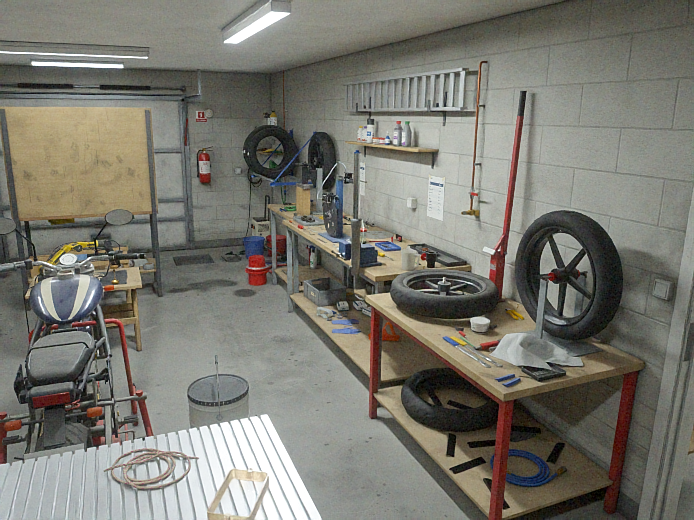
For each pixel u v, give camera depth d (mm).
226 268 6783
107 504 1481
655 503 2420
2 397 3625
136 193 5396
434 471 2928
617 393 2572
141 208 5447
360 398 3686
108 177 5265
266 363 4192
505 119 3149
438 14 3080
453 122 3632
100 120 5126
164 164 7359
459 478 2590
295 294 5252
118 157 5259
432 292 3058
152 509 1481
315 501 2688
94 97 6831
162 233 7555
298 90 6534
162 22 3431
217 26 3577
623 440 2513
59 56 5450
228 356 4306
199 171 7422
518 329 2773
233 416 2880
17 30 3757
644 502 2460
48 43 4400
